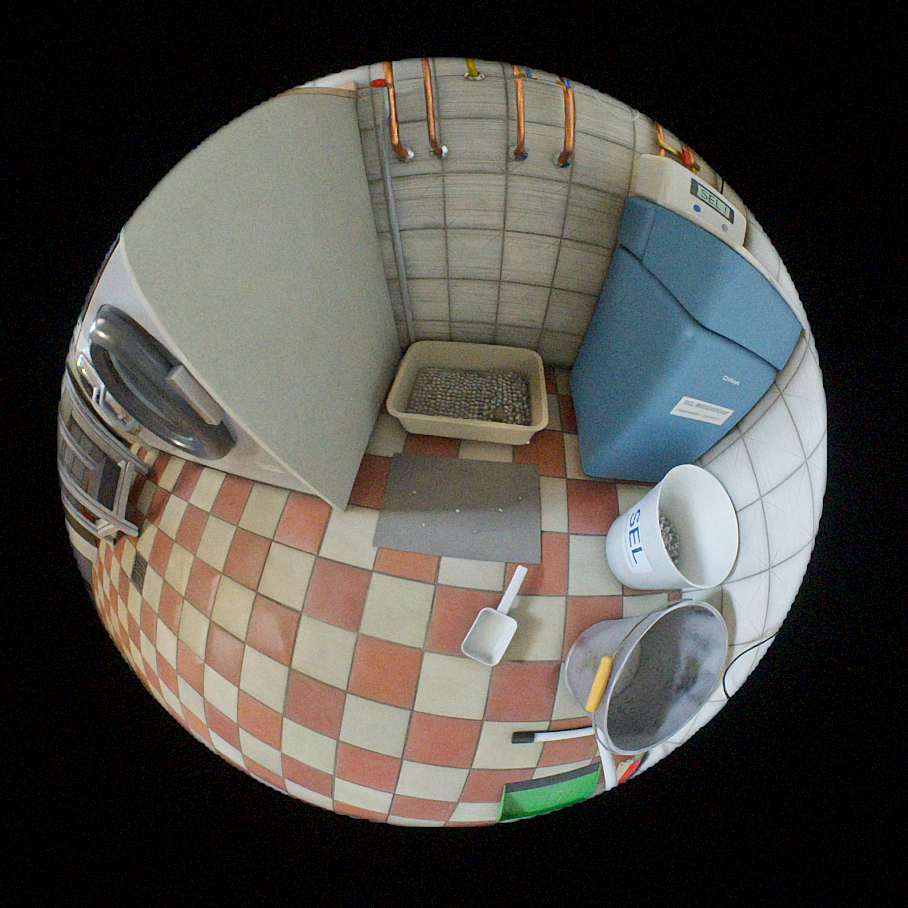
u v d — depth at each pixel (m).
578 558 0.538
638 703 0.268
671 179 0.182
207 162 0.087
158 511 0.630
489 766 0.279
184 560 0.542
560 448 0.700
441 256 0.616
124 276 0.103
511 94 0.198
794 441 0.178
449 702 0.387
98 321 0.116
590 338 0.628
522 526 0.589
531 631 0.462
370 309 0.630
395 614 0.499
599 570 0.516
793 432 0.181
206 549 0.569
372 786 0.233
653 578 0.367
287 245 0.296
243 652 0.422
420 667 0.435
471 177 0.420
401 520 0.614
